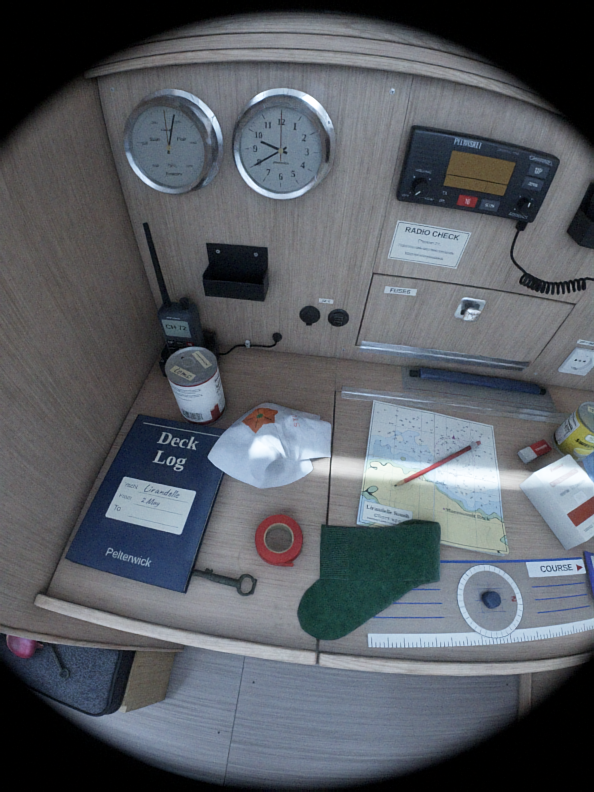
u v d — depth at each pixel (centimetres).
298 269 52.8
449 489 49.6
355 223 46.1
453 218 43.5
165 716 89.0
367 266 50.9
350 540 44.6
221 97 35.6
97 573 41.0
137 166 40.0
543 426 58.2
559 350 57.7
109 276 46.7
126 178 44.1
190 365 49.6
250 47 29.2
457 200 39.9
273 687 96.2
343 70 32.3
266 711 91.9
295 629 38.4
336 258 50.6
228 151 40.5
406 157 37.3
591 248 39.1
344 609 39.3
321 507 48.0
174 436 52.2
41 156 30.1
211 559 43.1
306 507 47.9
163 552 41.6
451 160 36.4
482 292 51.4
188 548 42.1
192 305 53.8
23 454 34.7
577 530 41.9
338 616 38.9
